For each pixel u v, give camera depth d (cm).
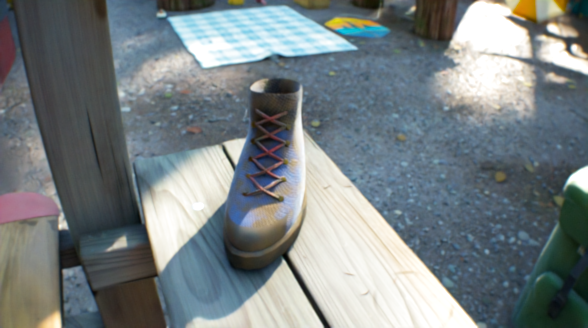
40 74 38.2
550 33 358.2
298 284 42.4
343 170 159.1
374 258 43.7
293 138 46.1
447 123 191.1
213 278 41.1
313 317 37.5
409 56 266.0
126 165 46.9
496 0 466.6
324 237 46.3
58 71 38.9
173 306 38.0
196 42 277.6
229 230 40.8
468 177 156.8
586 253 71.7
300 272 42.1
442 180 154.5
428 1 288.0
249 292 39.8
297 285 40.7
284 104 43.6
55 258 48.0
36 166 156.6
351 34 299.1
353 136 179.4
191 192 52.4
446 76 240.5
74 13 36.8
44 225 52.4
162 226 47.1
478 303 107.1
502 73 252.3
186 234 46.2
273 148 44.5
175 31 300.4
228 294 39.5
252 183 43.7
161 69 240.1
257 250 40.1
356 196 52.3
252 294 39.6
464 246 125.6
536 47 310.8
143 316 59.6
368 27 316.8
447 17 290.8
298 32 298.4
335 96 211.6
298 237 46.2
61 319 42.9
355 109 200.3
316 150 60.8
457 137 181.4
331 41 283.1
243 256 39.8
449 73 244.7
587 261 71.1
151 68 241.1
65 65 38.9
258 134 45.3
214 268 42.2
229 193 44.3
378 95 214.7
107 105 42.6
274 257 41.7
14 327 38.6
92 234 49.2
